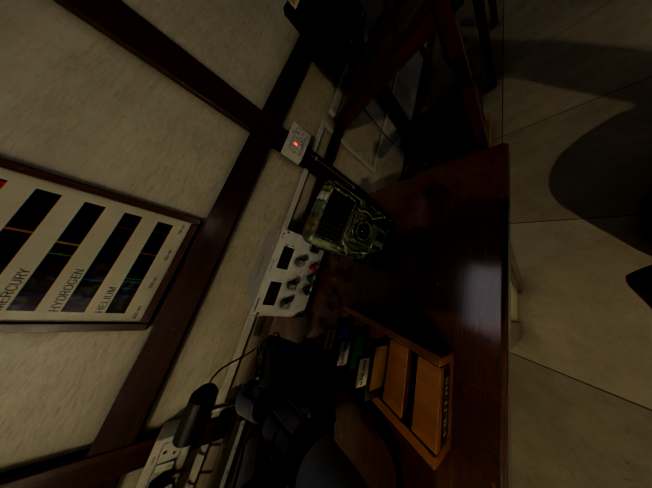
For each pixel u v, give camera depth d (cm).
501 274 12.5
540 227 64.0
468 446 10.8
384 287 20.9
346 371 14.9
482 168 16.3
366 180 101.2
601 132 60.0
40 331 32.5
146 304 41.9
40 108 33.9
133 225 40.9
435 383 11.1
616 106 59.3
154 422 42.9
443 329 14.2
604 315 47.5
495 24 116.1
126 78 41.3
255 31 61.4
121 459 37.9
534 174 71.0
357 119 97.2
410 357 13.3
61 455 34.4
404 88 135.8
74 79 36.5
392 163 121.0
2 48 31.6
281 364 25.4
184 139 48.0
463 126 81.4
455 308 14.1
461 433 11.3
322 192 17.0
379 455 14.8
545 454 47.3
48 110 34.4
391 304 19.2
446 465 11.3
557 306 54.5
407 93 139.0
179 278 45.1
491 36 116.1
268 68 64.2
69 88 36.1
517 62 94.4
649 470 37.0
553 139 70.0
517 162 77.5
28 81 33.1
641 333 42.7
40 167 33.7
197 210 49.4
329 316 28.1
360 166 97.9
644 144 52.0
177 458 42.0
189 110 48.8
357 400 17.9
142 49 41.6
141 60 43.0
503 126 88.3
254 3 61.4
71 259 35.3
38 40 33.9
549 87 77.7
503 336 11.4
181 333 45.1
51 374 33.9
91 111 37.8
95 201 37.4
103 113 38.9
